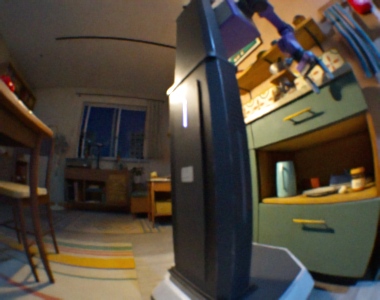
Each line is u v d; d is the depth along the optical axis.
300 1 0.656
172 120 0.447
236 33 0.504
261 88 1.286
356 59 0.387
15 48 0.969
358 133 0.484
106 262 0.697
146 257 0.864
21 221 0.321
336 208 0.341
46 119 2.257
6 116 0.228
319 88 0.432
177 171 0.388
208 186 0.286
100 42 1.703
